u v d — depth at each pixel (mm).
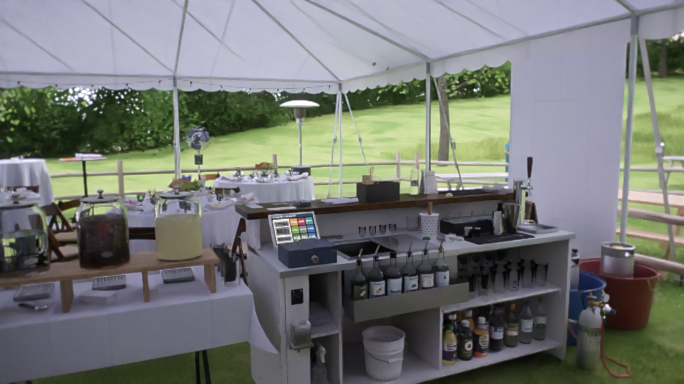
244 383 2906
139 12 6386
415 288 2445
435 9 5105
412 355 2990
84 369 1999
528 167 3122
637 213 4292
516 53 5233
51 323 1929
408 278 2429
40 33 6476
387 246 2666
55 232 5319
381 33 6319
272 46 7801
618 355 3220
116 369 3096
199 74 8381
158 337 2107
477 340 2942
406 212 3242
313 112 44511
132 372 3053
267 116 36635
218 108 34047
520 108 5243
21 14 6018
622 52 4115
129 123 30584
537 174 5079
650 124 27186
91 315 1988
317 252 2342
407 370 2802
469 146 24468
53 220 5252
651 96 4123
